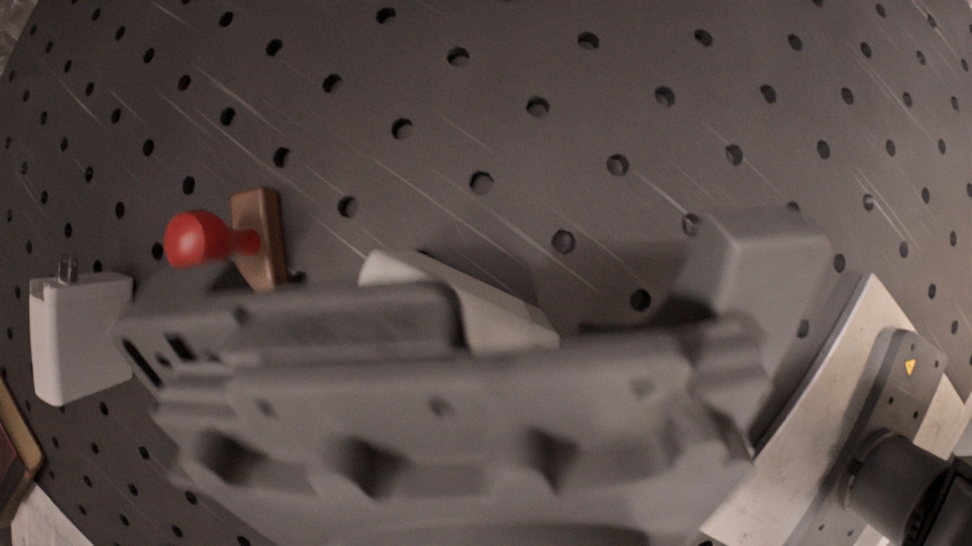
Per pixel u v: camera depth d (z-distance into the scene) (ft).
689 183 0.673
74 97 0.708
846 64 0.632
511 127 0.679
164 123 0.703
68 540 0.825
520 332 0.465
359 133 0.689
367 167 0.693
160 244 0.745
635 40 0.656
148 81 0.697
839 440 0.658
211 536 0.774
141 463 0.769
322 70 0.683
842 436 0.657
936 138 0.628
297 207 0.703
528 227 0.690
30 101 0.715
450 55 0.694
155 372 0.191
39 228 0.739
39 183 0.730
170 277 0.194
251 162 0.701
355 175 0.695
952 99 0.626
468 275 0.676
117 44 0.693
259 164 0.701
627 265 0.688
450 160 0.687
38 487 0.814
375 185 0.695
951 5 0.588
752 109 0.655
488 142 0.682
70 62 0.714
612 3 0.652
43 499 0.817
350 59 0.680
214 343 0.174
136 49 0.693
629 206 0.680
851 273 0.668
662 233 0.681
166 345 0.167
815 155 0.654
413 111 0.683
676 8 0.647
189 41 0.687
